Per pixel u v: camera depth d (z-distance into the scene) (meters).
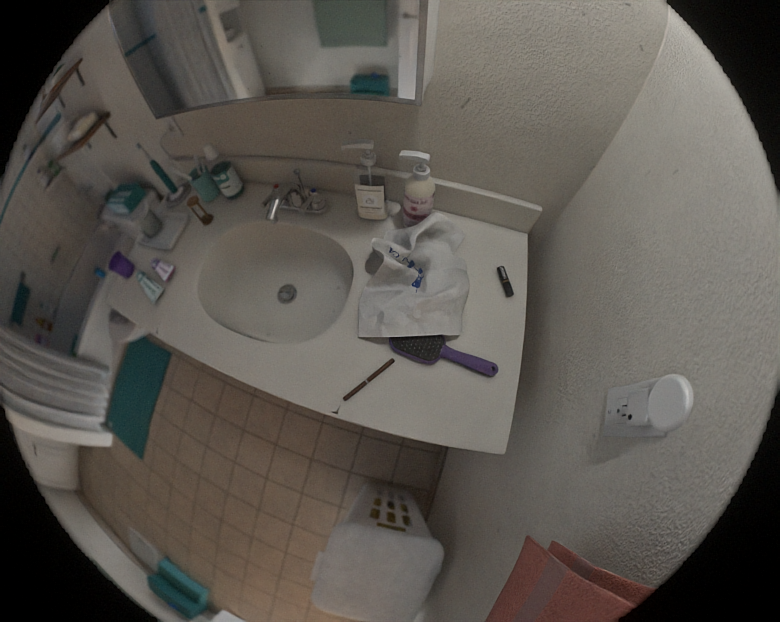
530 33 0.244
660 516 0.102
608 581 0.085
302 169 0.644
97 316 1.089
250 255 0.763
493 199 0.575
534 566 0.171
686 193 0.178
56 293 1.023
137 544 0.703
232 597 0.694
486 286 0.581
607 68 0.233
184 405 1.217
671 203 0.209
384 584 0.470
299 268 0.766
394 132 0.507
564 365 0.429
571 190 0.490
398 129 0.497
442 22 0.274
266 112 0.507
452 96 0.398
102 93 0.377
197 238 0.655
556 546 0.199
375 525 0.608
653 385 0.200
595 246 0.401
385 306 0.523
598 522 0.186
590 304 0.391
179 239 0.658
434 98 0.411
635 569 0.077
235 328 0.636
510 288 0.559
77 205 1.096
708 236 0.146
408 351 0.510
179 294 0.584
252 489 1.052
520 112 0.381
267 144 0.605
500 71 0.325
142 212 0.583
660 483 0.131
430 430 0.463
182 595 0.510
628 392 0.240
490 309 0.559
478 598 0.296
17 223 0.477
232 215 0.683
